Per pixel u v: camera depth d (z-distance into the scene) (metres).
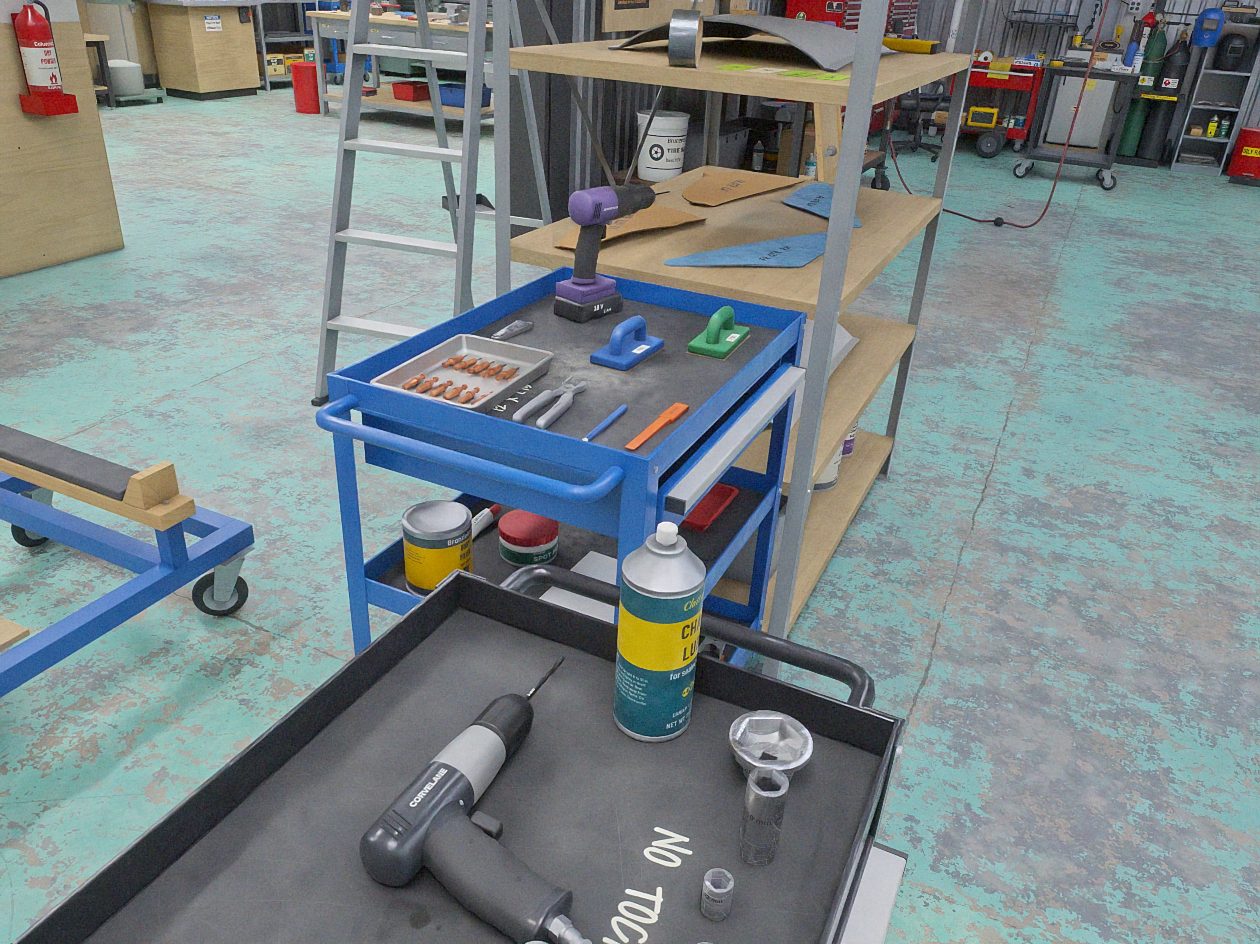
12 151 4.314
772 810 0.676
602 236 1.743
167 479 2.033
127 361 3.645
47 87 4.244
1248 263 6.057
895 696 2.190
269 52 10.578
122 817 1.766
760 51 2.215
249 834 0.703
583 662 0.897
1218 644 2.439
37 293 4.263
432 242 3.216
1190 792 1.977
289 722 0.760
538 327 1.706
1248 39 8.874
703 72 1.709
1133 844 1.847
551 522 1.660
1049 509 3.024
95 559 2.486
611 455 1.210
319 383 3.373
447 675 0.870
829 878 0.698
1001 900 1.716
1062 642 2.409
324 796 0.738
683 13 1.691
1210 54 9.040
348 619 2.325
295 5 11.090
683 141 5.604
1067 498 3.097
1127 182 8.451
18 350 3.679
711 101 2.920
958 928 1.660
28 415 3.195
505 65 1.863
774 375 1.672
